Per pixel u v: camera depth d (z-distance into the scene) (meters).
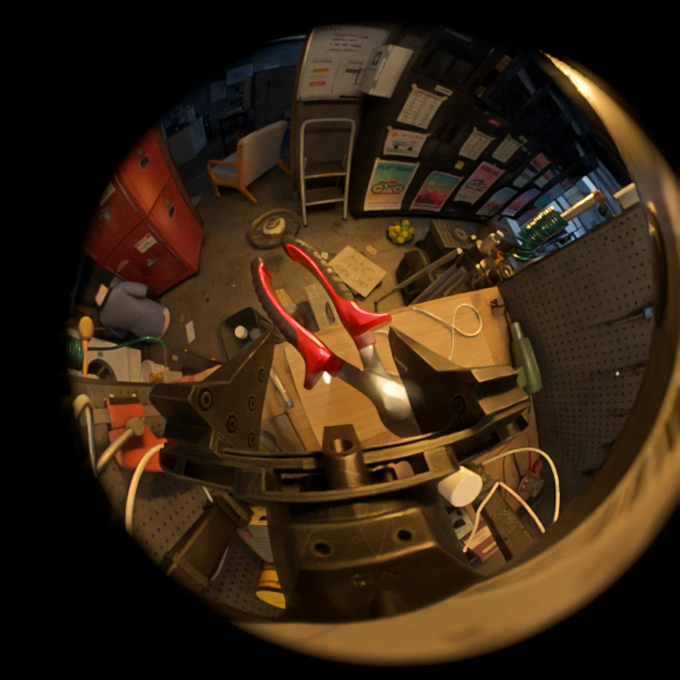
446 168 1.089
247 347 0.080
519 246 0.424
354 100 0.524
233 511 0.135
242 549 0.149
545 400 0.490
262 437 0.208
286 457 0.051
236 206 1.157
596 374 0.307
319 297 1.118
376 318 0.110
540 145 0.669
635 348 0.186
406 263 1.319
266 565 0.139
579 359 0.357
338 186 1.445
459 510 0.333
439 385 0.084
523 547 0.103
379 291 1.474
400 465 0.368
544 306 0.431
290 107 0.904
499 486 0.258
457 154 0.930
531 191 1.410
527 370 0.464
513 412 0.061
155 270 0.528
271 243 1.249
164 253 0.509
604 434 0.269
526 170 1.060
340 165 1.054
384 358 0.401
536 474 0.509
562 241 3.089
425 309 0.455
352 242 1.482
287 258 1.278
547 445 0.488
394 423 0.112
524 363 0.472
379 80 0.274
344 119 0.621
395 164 0.976
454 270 0.617
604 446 0.261
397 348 0.119
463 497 0.207
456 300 0.493
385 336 0.410
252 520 0.180
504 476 0.449
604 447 0.260
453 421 0.075
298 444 0.304
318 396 0.344
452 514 0.340
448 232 1.325
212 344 0.977
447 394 0.080
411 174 1.111
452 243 1.298
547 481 0.473
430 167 1.062
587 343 0.326
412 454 0.051
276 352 0.335
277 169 1.368
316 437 0.329
